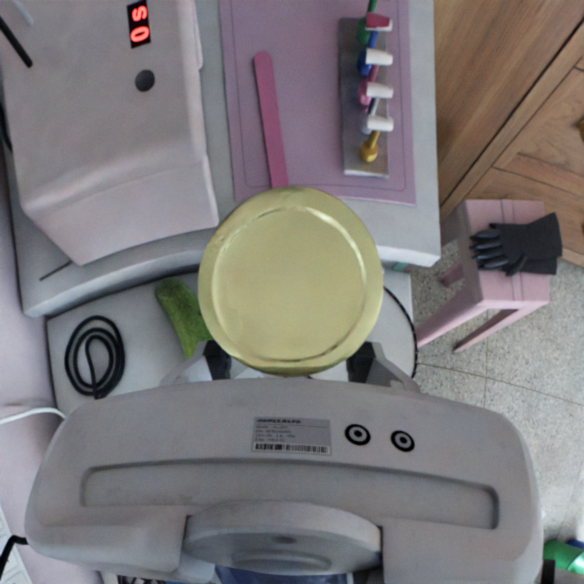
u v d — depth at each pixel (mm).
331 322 70
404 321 201
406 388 77
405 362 226
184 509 67
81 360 236
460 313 405
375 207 117
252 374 249
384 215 120
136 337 227
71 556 61
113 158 65
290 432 68
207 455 70
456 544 56
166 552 63
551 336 556
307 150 93
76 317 207
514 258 249
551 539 1042
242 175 109
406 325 203
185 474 73
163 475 74
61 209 85
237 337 80
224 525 53
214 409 74
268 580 371
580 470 818
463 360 708
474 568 54
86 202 87
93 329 214
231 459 70
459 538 56
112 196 88
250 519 51
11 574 196
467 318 422
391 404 67
